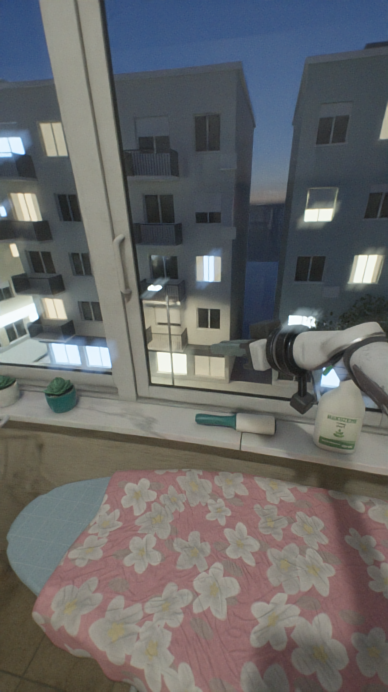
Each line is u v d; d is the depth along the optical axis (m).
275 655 0.495
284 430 0.835
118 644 0.507
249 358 0.408
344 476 0.855
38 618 0.560
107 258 0.770
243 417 0.811
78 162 0.687
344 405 0.701
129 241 0.747
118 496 0.743
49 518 0.703
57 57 0.614
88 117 0.646
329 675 0.475
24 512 0.719
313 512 0.701
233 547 0.634
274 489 0.745
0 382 0.941
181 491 0.750
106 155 0.677
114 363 0.913
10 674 1.141
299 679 0.472
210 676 0.473
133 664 0.490
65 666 1.155
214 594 0.565
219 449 0.916
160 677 0.476
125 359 0.898
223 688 0.462
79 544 0.648
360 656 0.494
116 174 0.689
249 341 0.418
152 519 0.690
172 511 0.705
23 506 1.265
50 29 0.598
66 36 0.597
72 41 0.599
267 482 0.762
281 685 0.466
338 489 0.880
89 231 0.750
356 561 0.614
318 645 0.505
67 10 0.580
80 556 0.627
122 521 0.688
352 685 0.466
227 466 0.938
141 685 0.495
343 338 0.307
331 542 0.644
